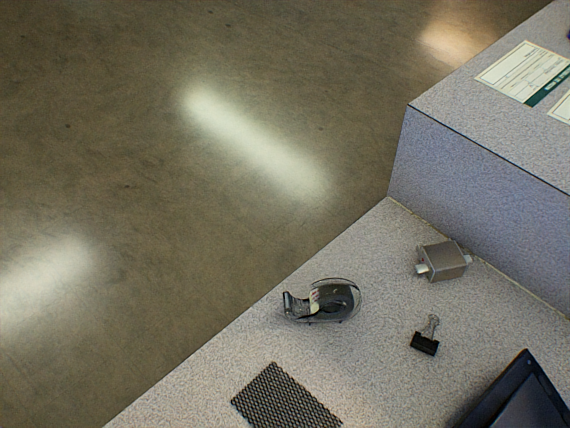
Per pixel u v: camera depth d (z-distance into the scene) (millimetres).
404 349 677
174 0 3082
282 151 2261
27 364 1639
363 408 628
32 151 2257
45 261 1889
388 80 2588
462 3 3069
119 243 1942
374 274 751
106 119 2393
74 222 2005
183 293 1805
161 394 638
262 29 2883
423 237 794
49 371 1625
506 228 700
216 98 2493
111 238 1957
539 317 707
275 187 2125
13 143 2289
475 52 2746
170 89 2537
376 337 688
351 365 663
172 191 2110
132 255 1907
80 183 2136
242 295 1801
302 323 700
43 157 2233
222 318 1744
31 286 1822
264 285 1827
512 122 687
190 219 2017
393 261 765
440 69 2648
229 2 3069
